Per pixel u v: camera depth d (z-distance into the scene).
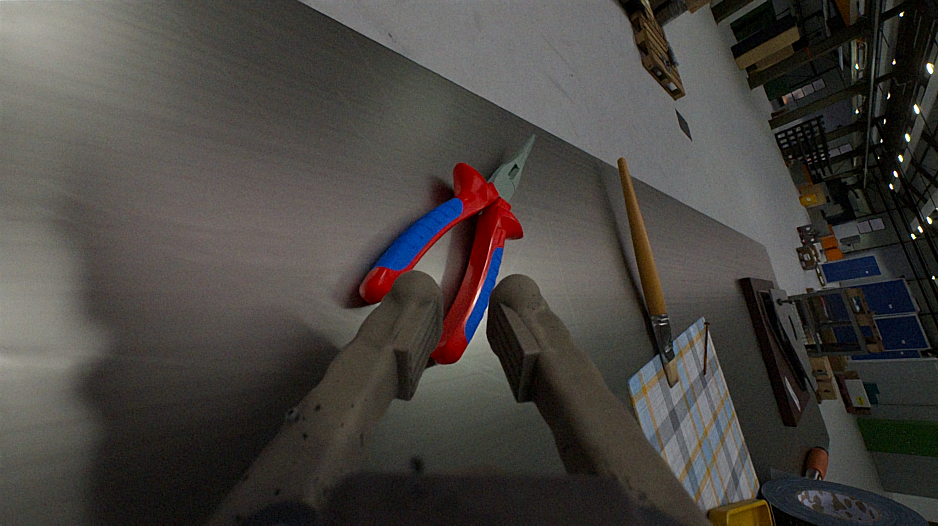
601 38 3.570
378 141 0.202
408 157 0.214
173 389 0.118
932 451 10.445
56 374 0.102
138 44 0.136
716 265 0.656
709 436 0.414
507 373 0.121
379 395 0.098
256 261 0.144
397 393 0.112
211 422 0.122
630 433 0.083
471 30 1.974
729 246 0.778
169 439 0.114
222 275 0.135
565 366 0.102
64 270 0.108
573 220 0.332
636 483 0.072
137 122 0.130
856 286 10.745
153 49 0.139
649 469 0.075
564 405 0.092
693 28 9.167
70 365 0.104
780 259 8.926
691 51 7.788
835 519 0.403
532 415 0.228
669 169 4.024
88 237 0.113
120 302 0.114
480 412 0.201
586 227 0.346
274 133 0.163
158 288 0.122
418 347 0.115
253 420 0.130
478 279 0.201
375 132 0.202
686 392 0.402
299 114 0.173
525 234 0.275
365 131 0.197
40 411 0.098
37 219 0.107
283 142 0.164
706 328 0.499
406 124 0.220
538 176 0.310
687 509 0.068
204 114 0.145
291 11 0.185
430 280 0.130
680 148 4.662
